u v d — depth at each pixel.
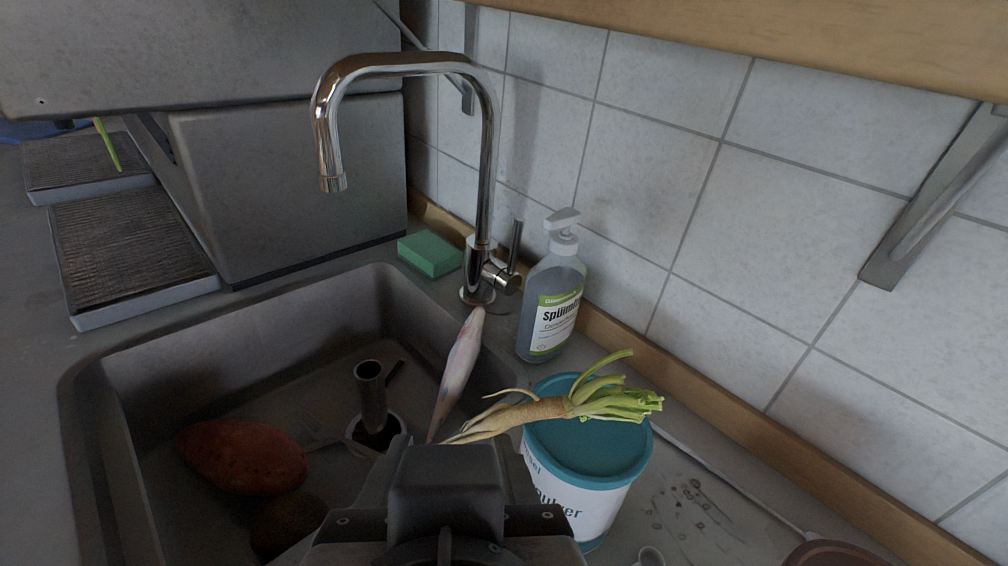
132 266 0.588
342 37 0.542
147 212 0.702
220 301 0.593
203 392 0.599
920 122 0.300
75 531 0.352
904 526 0.386
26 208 0.734
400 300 0.721
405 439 0.242
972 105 0.280
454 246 0.769
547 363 0.558
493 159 0.522
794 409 0.436
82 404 0.456
